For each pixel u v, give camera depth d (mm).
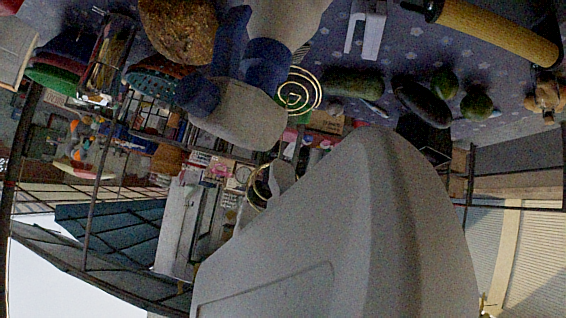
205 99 92
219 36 106
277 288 74
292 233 76
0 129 3339
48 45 389
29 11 331
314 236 66
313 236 66
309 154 3540
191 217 3429
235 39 105
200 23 301
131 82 517
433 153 545
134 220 5228
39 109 2932
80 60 423
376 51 307
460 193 2316
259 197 157
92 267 2039
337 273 52
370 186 51
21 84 3690
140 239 4470
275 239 85
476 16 153
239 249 111
